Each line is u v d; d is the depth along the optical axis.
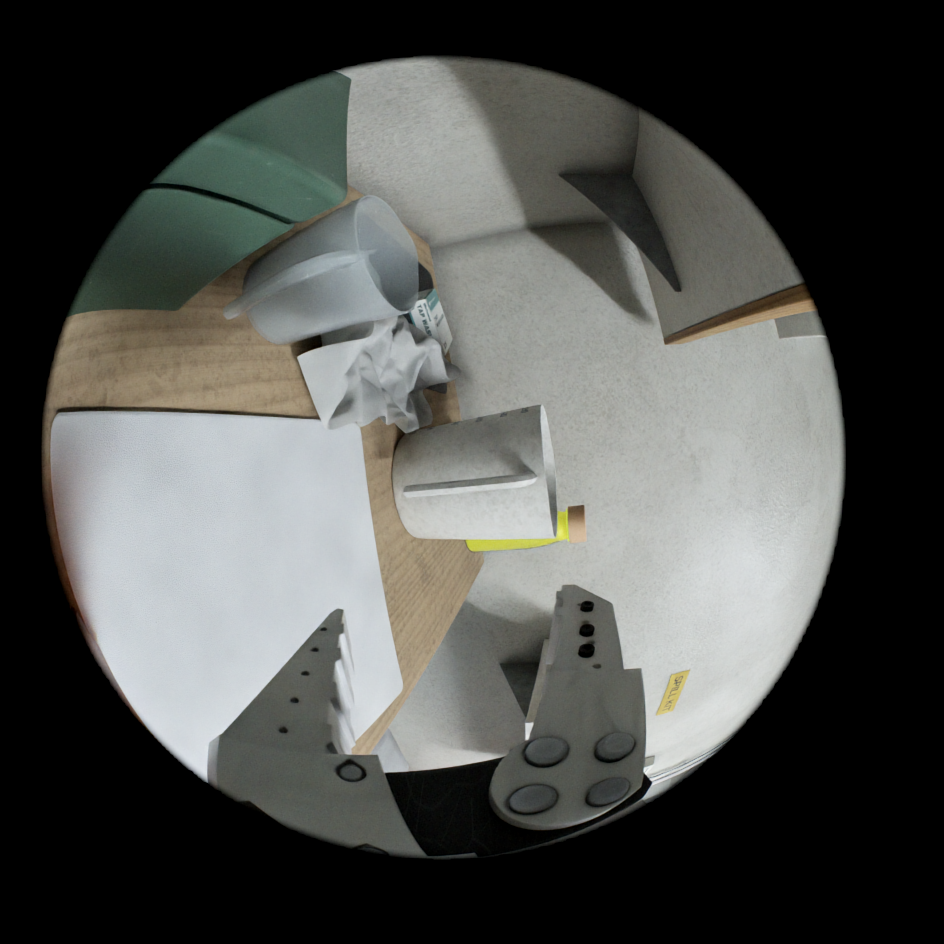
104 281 0.074
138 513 0.131
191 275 0.127
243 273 0.214
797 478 0.481
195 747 0.098
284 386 0.262
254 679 0.179
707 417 0.560
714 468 0.571
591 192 0.367
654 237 0.356
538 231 0.592
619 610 0.683
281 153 0.073
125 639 0.095
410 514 0.406
